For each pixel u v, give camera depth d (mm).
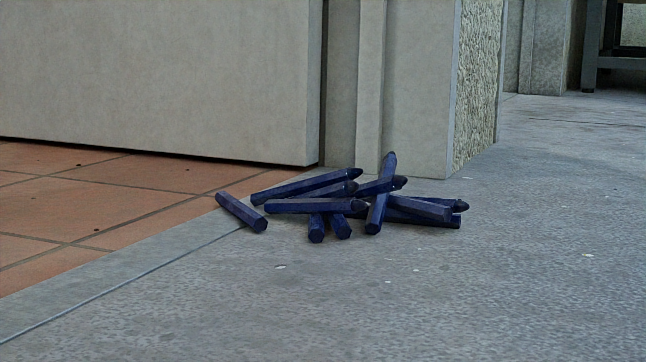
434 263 591
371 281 547
